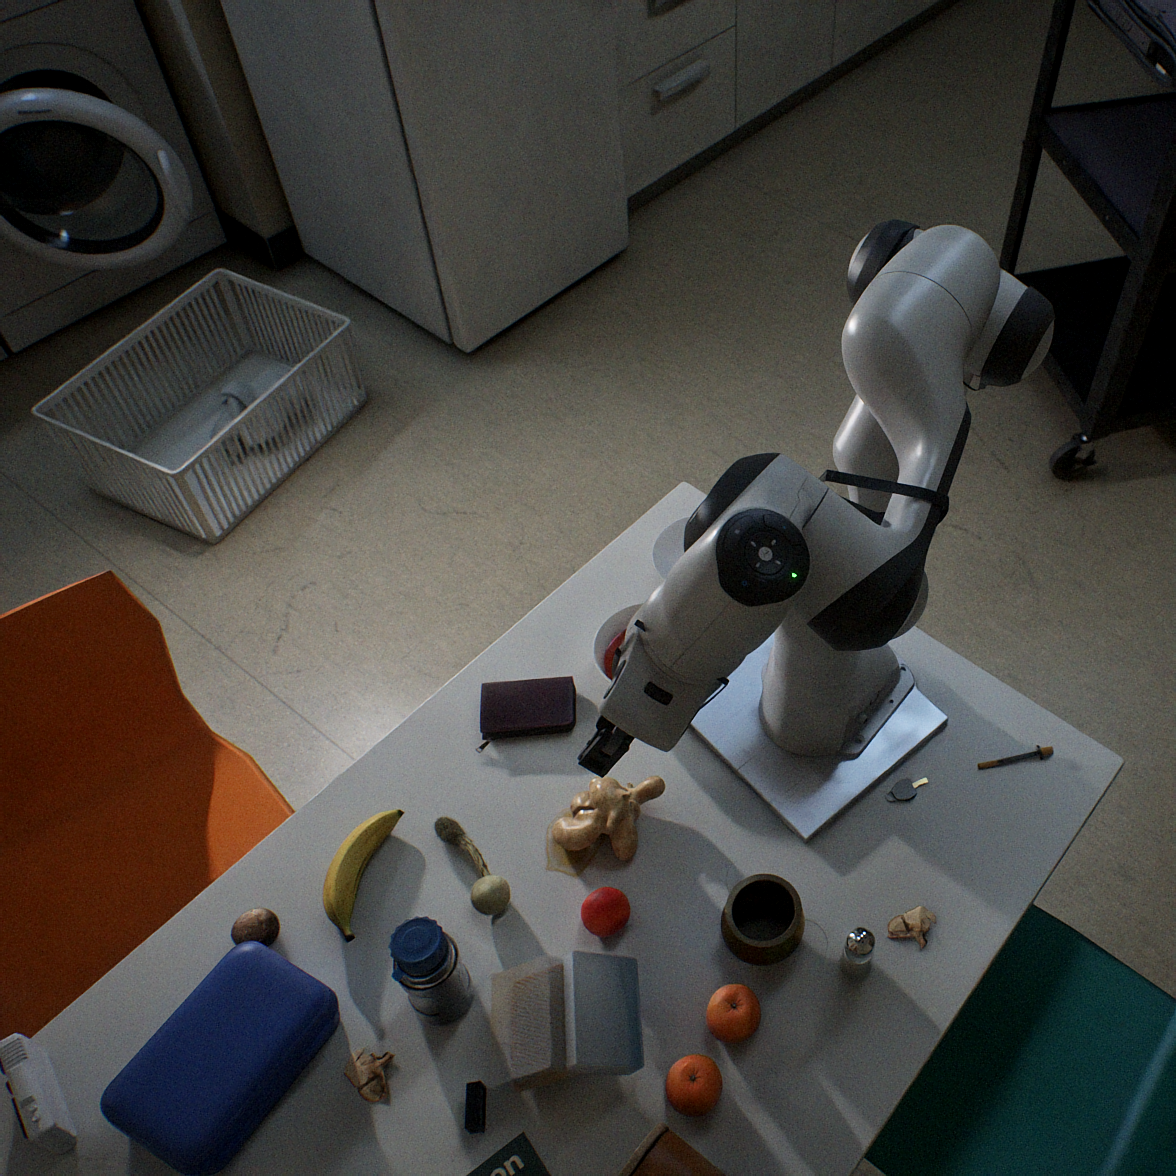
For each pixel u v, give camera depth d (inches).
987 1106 63.54
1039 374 126.30
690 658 34.91
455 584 102.79
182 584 100.26
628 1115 51.47
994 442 119.42
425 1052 52.30
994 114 157.00
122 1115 47.12
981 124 155.22
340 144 107.48
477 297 114.90
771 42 137.60
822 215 140.02
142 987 52.89
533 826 59.24
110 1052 51.14
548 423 115.47
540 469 111.75
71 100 98.11
